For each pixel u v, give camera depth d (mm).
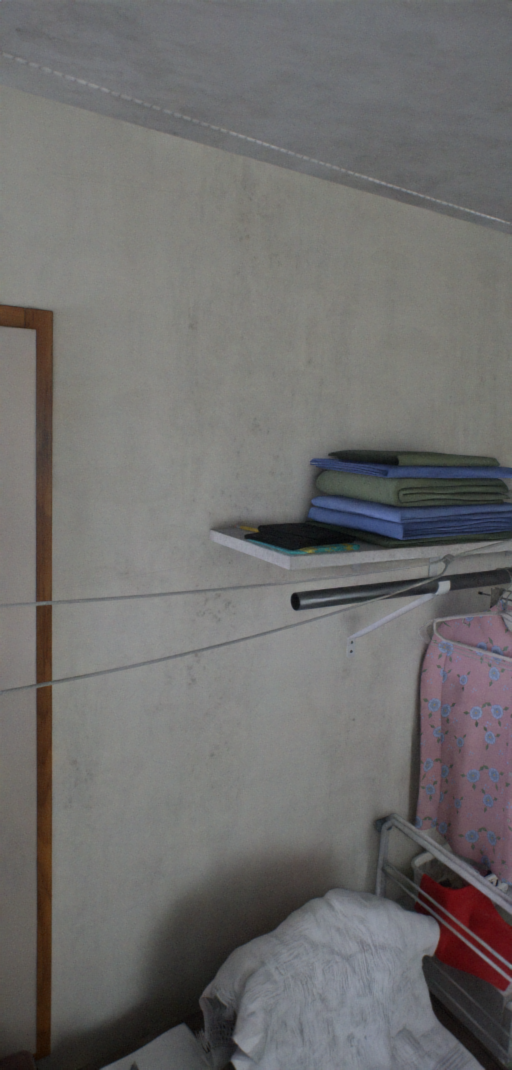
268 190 1369
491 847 1703
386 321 1579
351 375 1546
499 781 1665
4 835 1229
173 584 1380
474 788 1722
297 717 1604
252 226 1361
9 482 1148
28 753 1231
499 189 1439
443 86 1022
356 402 1565
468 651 1706
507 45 908
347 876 1771
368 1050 1328
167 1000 1518
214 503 1404
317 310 1472
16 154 1114
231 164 1318
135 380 1277
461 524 1354
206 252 1316
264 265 1388
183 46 948
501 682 1642
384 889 1800
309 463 1518
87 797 1344
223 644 830
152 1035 1380
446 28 876
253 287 1382
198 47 949
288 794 1623
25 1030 1306
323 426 1525
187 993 1545
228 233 1335
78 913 1370
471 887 1743
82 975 1395
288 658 1564
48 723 1262
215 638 1452
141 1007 1484
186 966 1533
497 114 1103
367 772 1756
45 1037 1350
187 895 1507
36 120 1123
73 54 985
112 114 1173
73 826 1337
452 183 1418
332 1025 1282
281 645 1548
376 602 1687
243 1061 1202
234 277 1356
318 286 1465
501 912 1791
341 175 1405
